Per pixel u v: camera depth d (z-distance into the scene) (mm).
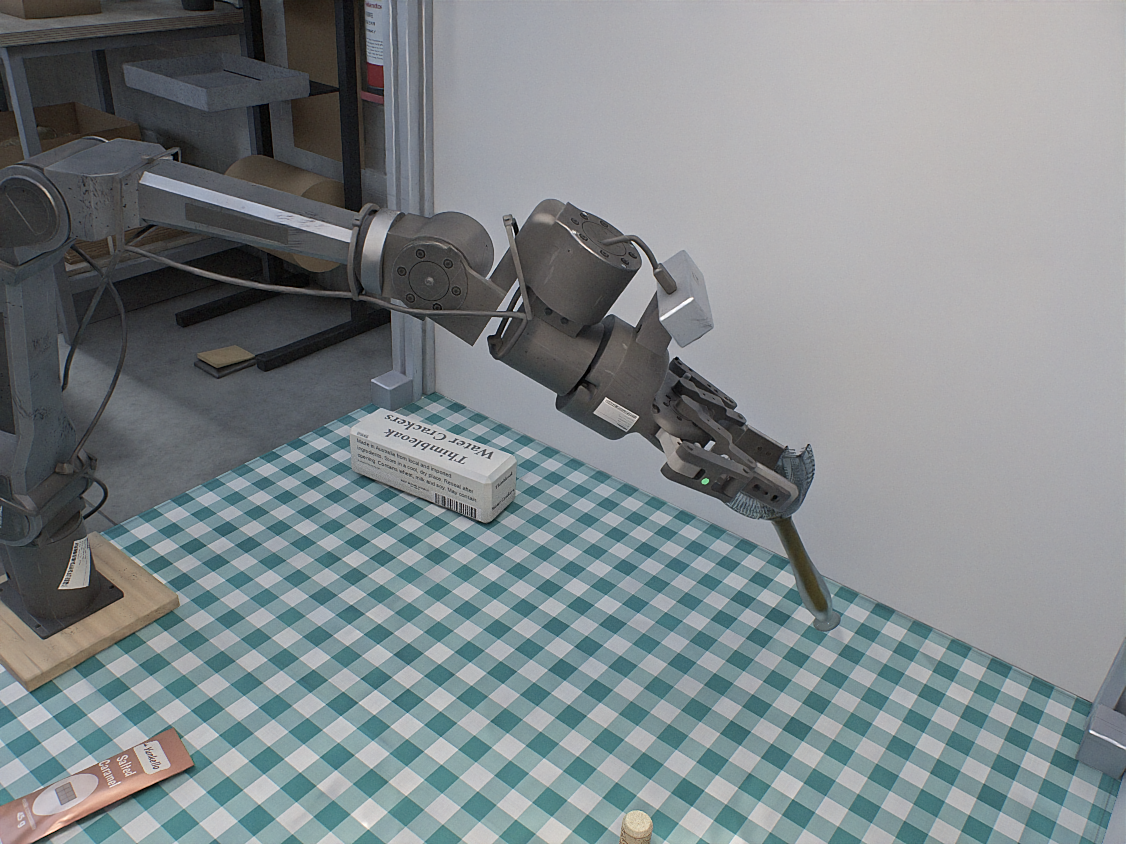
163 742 740
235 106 2408
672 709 816
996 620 880
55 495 774
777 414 945
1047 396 775
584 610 917
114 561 909
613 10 887
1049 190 716
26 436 739
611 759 766
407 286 603
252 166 2858
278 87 2487
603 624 902
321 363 2839
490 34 986
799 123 818
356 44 2687
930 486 871
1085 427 765
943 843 716
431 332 1212
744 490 642
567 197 1005
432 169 1107
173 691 796
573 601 927
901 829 725
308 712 787
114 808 696
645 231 960
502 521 1030
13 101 2473
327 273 3288
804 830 720
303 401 2642
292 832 690
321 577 933
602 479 1112
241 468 1084
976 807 746
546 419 1152
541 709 807
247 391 2669
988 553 860
